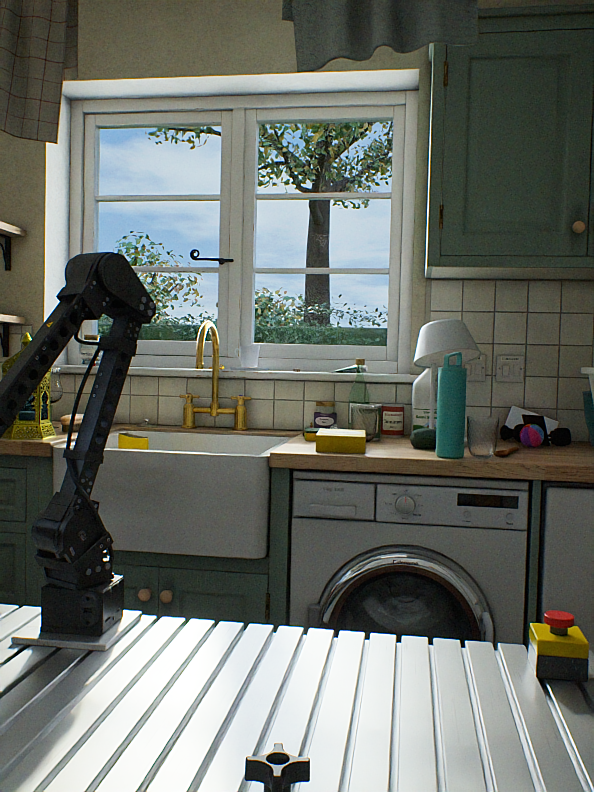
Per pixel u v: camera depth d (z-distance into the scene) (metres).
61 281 2.780
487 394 2.425
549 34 2.079
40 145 2.639
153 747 0.809
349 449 1.938
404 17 1.331
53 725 0.865
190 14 2.538
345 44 1.321
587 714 0.912
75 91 2.713
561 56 2.084
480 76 2.114
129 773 0.757
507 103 2.106
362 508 1.921
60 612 1.108
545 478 1.815
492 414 2.424
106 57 2.590
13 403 1.038
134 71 2.576
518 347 2.404
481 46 2.108
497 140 2.114
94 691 0.941
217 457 1.923
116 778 0.748
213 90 2.668
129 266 1.148
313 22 1.357
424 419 2.338
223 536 1.931
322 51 1.347
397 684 1.012
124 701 0.915
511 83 2.102
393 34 1.312
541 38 2.082
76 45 1.733
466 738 0.846
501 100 2.108
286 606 1.966
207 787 0.736
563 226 2.095
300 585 1.958
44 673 0.990
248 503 1.916
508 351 2.409
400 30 1.331
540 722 0.888
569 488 1.830
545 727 0.876
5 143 2.659
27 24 1.707
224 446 2.431
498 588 1.879
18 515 2.065
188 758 0.788
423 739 0.841
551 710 0.946
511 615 1.877
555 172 2.094
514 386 2.410
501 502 1.866
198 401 2.575
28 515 2.060
